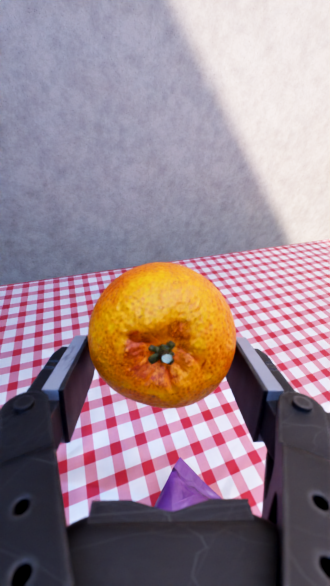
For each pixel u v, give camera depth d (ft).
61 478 0.990
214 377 0.284
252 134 2.624
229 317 0.295
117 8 1.732
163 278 0.281
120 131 2.181
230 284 2.128
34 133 1.979
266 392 0.252
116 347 0.267
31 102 1.864
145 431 1.147
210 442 1.124
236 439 1.139
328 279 2.273
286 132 2.749
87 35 1.759
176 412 1.225
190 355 0.272
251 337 1.650
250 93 2.374
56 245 2.590
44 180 2.199
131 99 2.071
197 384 0.276
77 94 1.930
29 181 2.163
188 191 2.755
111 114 2.084
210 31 1.988
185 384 0.271
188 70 2.091
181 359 0.273
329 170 3.298
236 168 2.795
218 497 0.908
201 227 3.113
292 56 2.311
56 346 1.509
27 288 1.942
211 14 1.928
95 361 0.292
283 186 3.185
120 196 2.521
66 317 1.710
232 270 2.312
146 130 2.248
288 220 3.587
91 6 1.683
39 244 2.521
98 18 1.728
